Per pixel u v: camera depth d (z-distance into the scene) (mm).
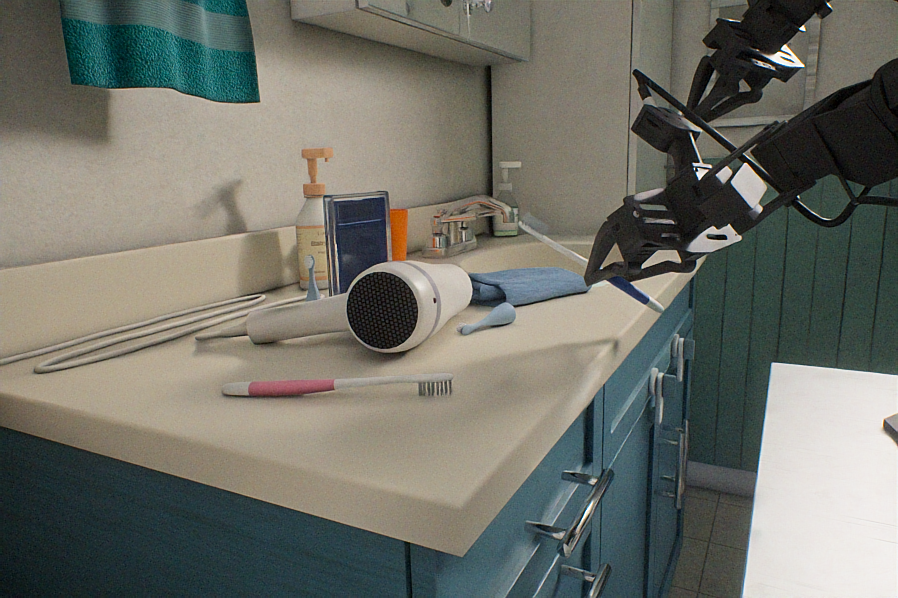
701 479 2017
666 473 1282
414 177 1352
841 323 1749
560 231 1609
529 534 559
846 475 653
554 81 1542
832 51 1640
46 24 674
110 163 749
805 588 487
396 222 1103
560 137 1562
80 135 715
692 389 1970
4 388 562
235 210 923
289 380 523
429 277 615
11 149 653
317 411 486
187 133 840
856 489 625
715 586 1560
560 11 1503
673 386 979
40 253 686
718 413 1947
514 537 525
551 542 591
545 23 1524
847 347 1753
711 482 2004
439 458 403
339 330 659
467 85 1537
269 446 428
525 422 454
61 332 690
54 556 589
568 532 503
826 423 778
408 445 423
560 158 1572
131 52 658
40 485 576
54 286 679
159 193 810
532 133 1592
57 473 558
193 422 473
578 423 673
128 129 766
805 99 1676
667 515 1340
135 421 478
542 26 1529
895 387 888
